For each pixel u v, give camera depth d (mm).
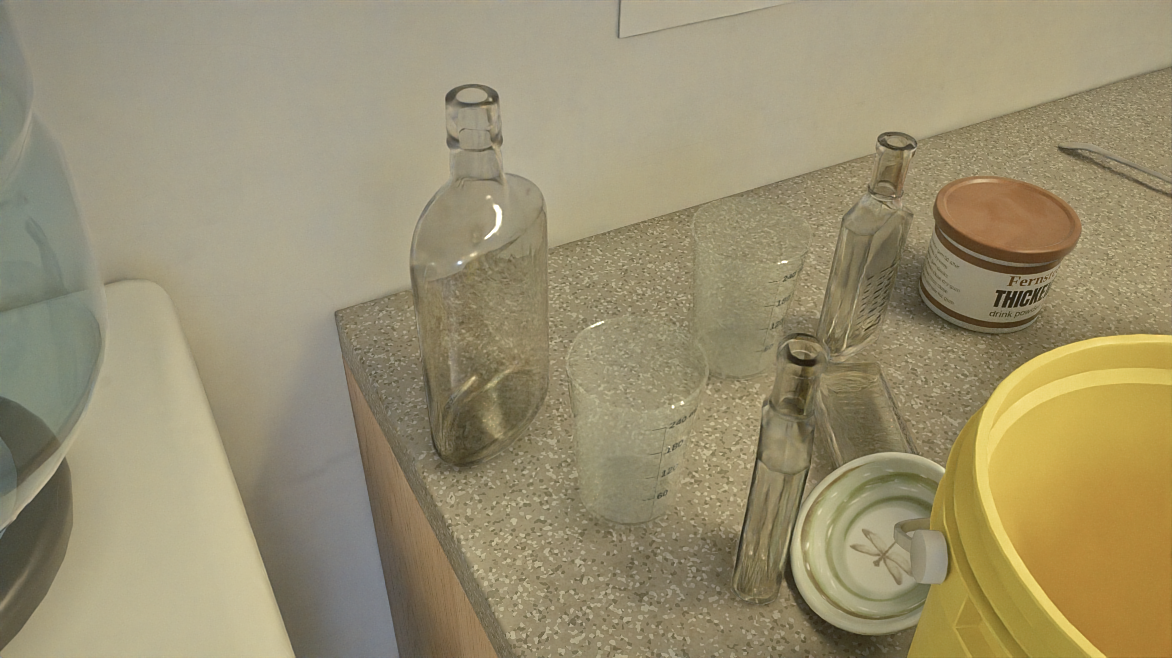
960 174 819
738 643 477
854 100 808
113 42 510
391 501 687
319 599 854
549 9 622
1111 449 376
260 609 389
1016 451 358
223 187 587
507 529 527
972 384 621
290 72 565
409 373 621
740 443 579
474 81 626
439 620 652
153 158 556
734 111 750
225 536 413
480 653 552
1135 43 952
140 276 595
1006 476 366
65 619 379
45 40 494
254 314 650
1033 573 422
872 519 509
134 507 421
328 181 618
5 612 361
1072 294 695
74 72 510
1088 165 834
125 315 520
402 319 662
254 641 375
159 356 498
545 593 497
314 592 846
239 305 640
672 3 661
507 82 639
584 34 645
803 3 720
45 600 385
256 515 759
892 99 830
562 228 736
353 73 584
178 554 403
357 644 919
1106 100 928
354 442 763
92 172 544
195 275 612
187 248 599
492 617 493
